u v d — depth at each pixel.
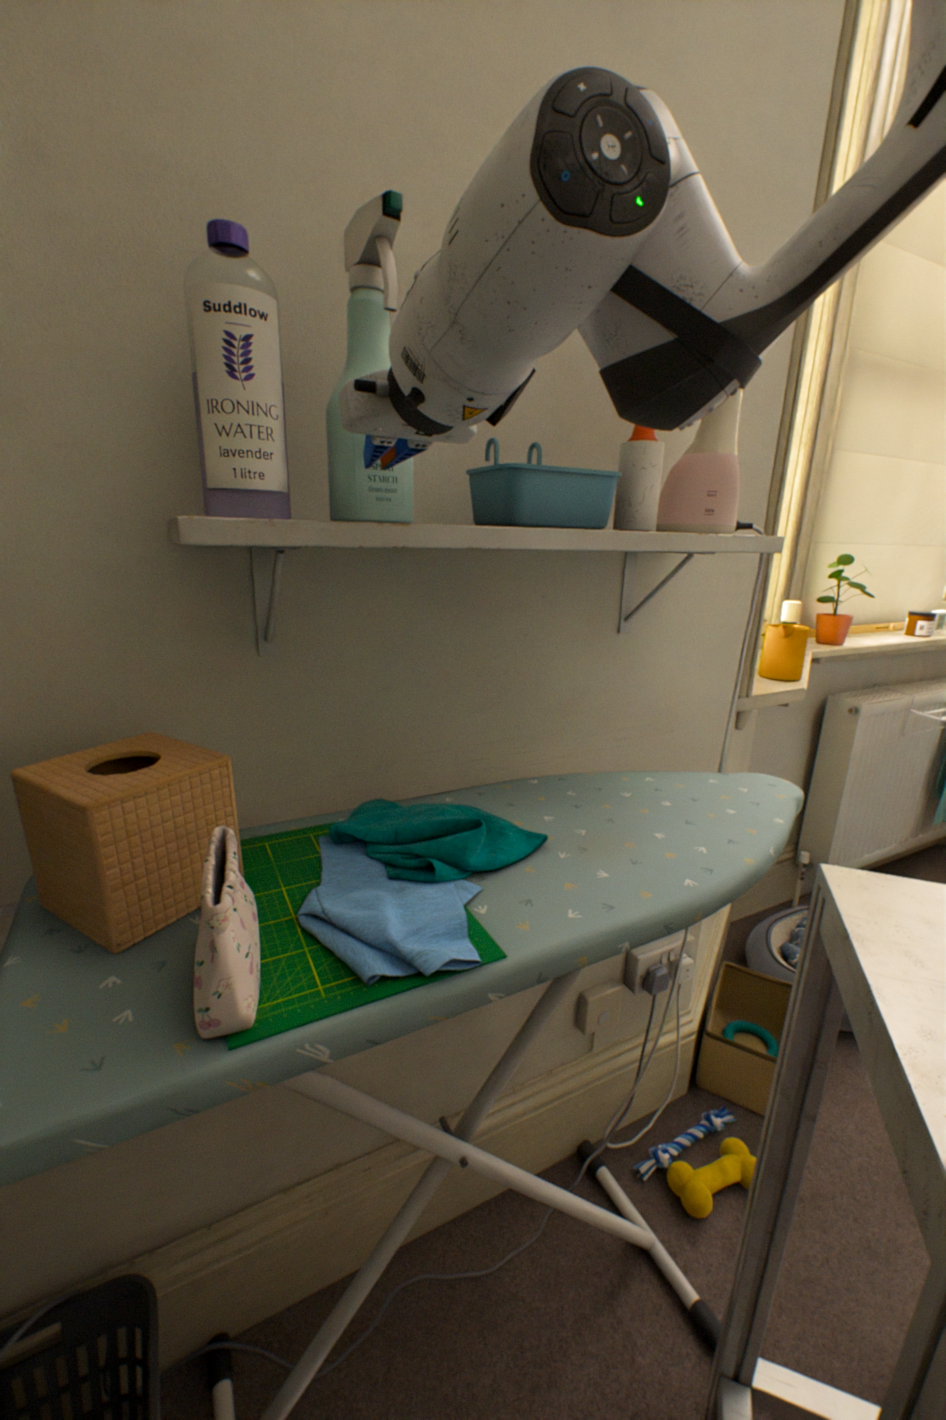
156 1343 0.727
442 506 0.756
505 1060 0.801
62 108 0.510
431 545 0.563
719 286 0.339
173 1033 0.421
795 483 1.533
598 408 0.821
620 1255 1.046
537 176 0.263
